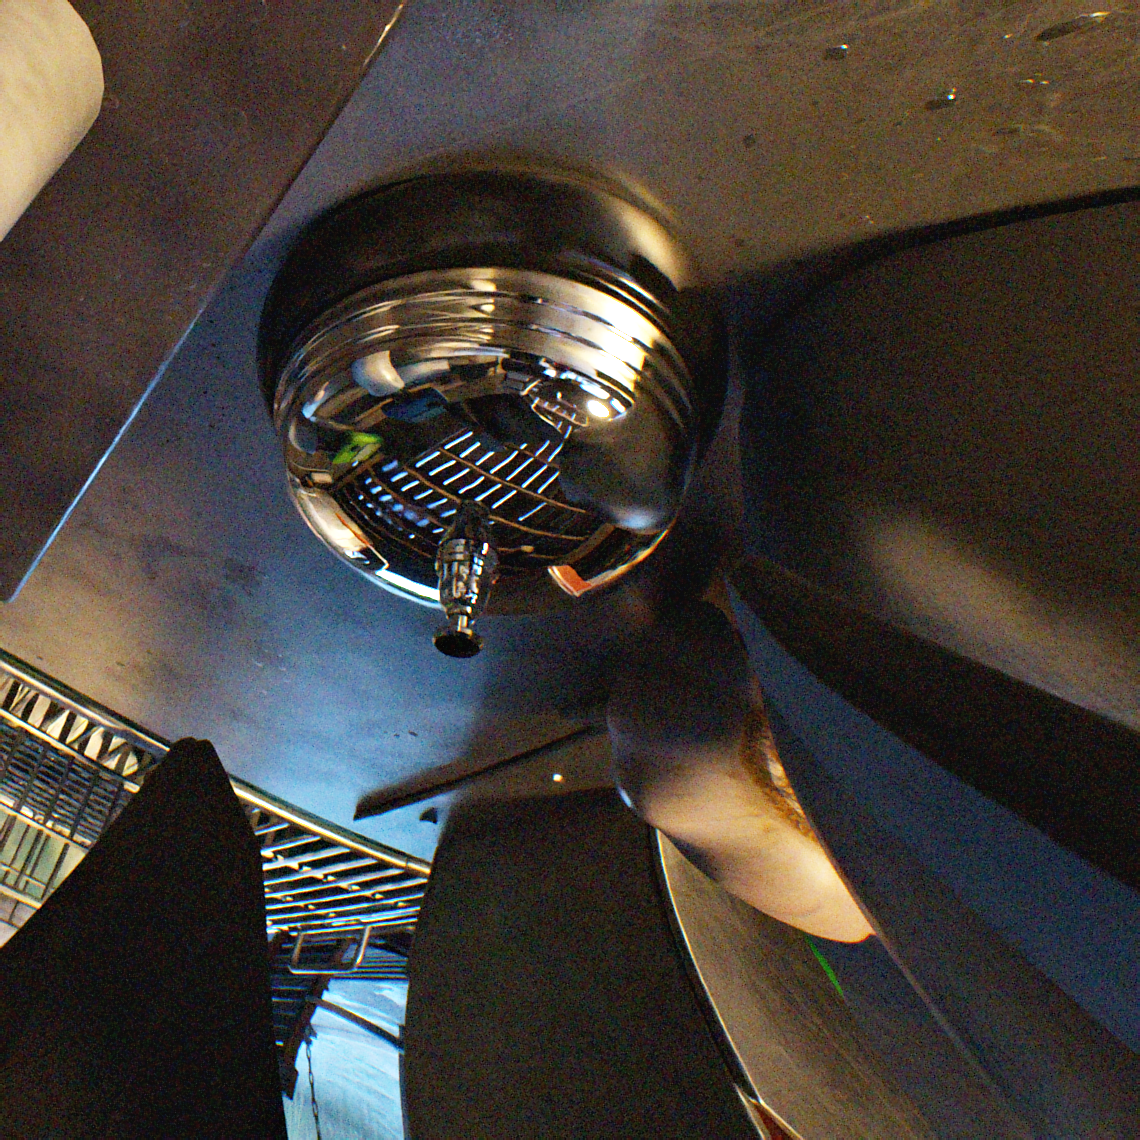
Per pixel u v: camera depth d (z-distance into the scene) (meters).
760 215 0.115
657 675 0.158
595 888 0.223
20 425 0.207
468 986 0.246
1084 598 0.078
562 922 0.227
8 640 0.331
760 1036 0.195
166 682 0.301
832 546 0.093
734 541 0.158
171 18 0.122
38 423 0.203
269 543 0.220
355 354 0.126
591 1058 0.210
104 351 0.176
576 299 0.115
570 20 0.111
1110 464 0.083
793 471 0.105
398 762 0.277
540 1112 0.217
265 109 0.126
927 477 0.088
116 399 0.185
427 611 0.213
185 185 0.140
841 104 0.101
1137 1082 0.074
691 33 0.104
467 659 0.221
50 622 0.305
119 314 0.167
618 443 0.109
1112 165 0.101
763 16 0.098
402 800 0.295
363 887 0.542
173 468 0.214
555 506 0.114
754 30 0.100
